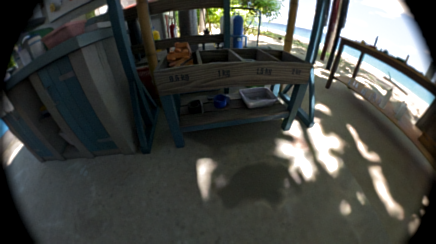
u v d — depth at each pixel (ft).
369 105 4.851
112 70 2.309
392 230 1.229
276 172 2.712
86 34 1.350
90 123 2.222
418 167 2.023
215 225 1.990
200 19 22.728
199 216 2.102
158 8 2.946
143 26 2.782
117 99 2.513
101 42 1.839
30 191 1.694
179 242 1.754
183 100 3.574
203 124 2.949
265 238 1.789
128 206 2.119
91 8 1.908
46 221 1.372
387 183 2.044
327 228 1.731
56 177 2.256
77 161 2.743
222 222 2.028
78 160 2.771
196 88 2.331
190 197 2.359
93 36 1.525
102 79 1.981
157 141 3.385
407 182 1.846
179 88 2.267
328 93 5.416
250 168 2.814
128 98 3.032
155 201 2.257
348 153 2.918
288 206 2.160
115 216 1.929
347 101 4.975
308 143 3.259
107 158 2.914
